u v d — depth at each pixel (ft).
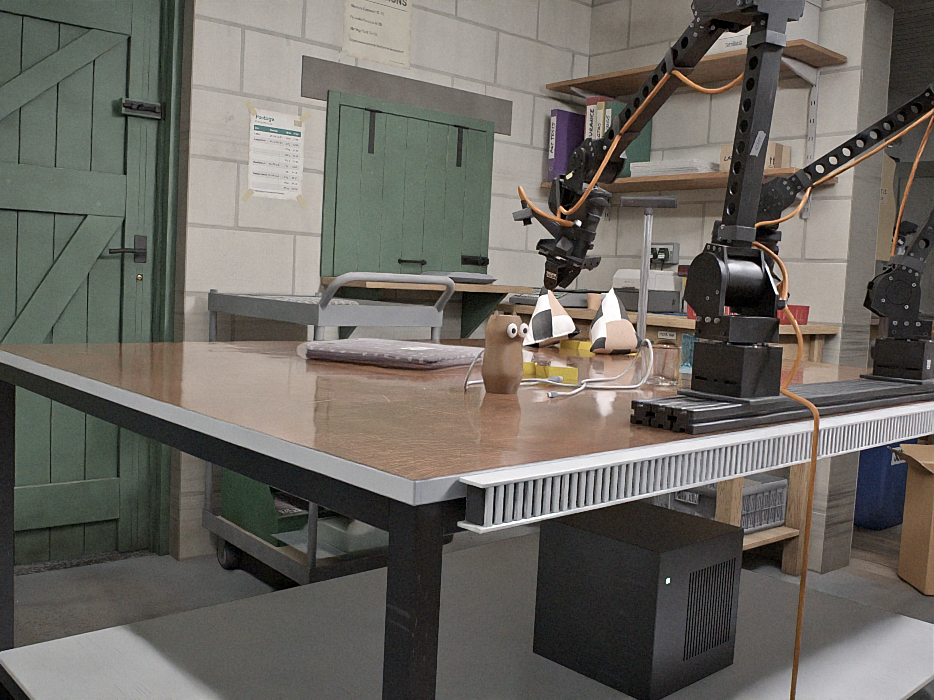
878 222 10.739
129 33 9.571
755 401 3.767
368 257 11.106
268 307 8.627
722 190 11.620
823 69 10.527
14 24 8.902
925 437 17.015
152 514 10.122
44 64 9.063
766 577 8.018
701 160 10.983
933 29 16.070
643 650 5.469
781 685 5.797
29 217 9.167
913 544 10.294
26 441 9.343
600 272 13.239
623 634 5.579
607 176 5.058
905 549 10.481
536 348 7.661
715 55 10.477
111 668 5.543
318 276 10.757
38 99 9.115
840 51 10.362
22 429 9.308
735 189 4.001
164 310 9.865
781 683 5.828
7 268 9.077
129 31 9.569
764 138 3.882
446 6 11.601
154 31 9.740
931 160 22.475
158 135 9.866
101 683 5.335
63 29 9.204
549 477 2.744
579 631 5.838
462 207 11.984
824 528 10.581
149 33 9.708
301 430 3.186
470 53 11.925
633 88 12.297
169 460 10.040
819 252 10.601
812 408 3.700
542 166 12.949
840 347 10.412
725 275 3.883
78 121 9.388
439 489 2.573
